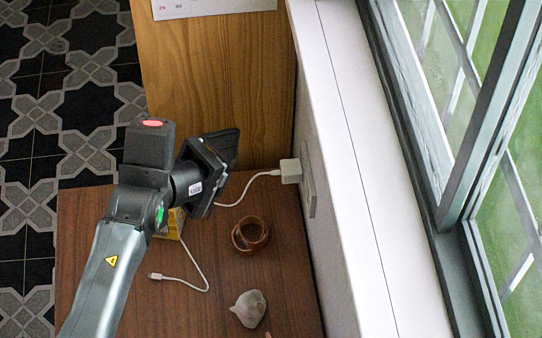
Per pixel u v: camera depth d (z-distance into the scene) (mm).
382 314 713
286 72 1251
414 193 804
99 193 1374
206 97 1272
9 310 2007
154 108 1274
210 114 1313
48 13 2797
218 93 1269
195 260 1296
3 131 2417
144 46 1145
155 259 1293
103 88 2550
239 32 1154
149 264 1287
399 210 790
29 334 1965
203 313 1233
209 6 1091
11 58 2637
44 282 2073
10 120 2448
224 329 1217
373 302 721
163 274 1276
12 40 2699
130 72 2601
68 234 1316
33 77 2577
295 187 1401
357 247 760
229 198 1380
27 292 2048
